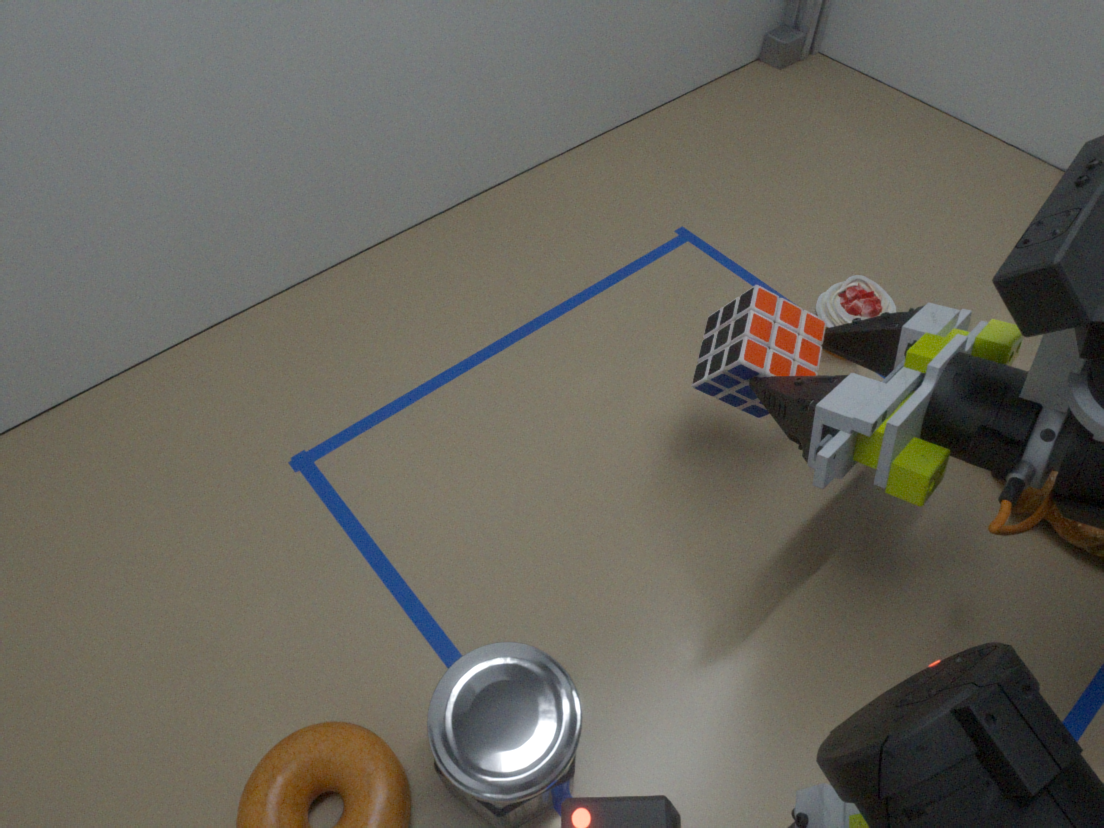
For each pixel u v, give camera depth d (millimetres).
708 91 916
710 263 721
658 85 868
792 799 434
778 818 428
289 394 618
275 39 546
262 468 573
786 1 930
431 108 678
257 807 393
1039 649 489
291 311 678
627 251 730
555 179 802
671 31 825
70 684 471
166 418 602
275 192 625
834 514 552
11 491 559
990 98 843
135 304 602
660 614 504
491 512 551
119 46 481
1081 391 337
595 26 747
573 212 767
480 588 514
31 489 560
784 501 558
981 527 545
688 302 687
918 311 474
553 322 671
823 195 788
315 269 704
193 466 574
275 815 392
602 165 818
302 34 557
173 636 491
